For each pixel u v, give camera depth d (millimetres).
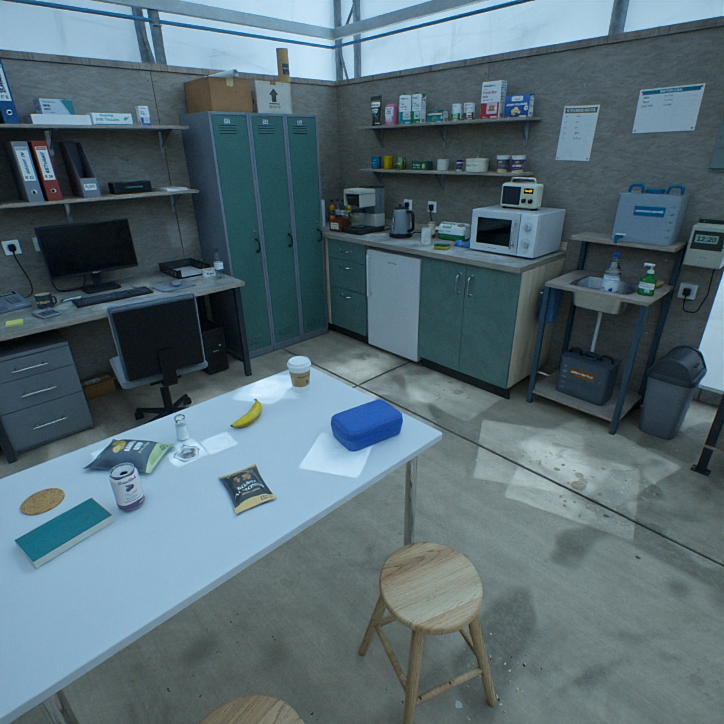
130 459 1331
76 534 1091
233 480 1259
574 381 2887
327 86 3999
